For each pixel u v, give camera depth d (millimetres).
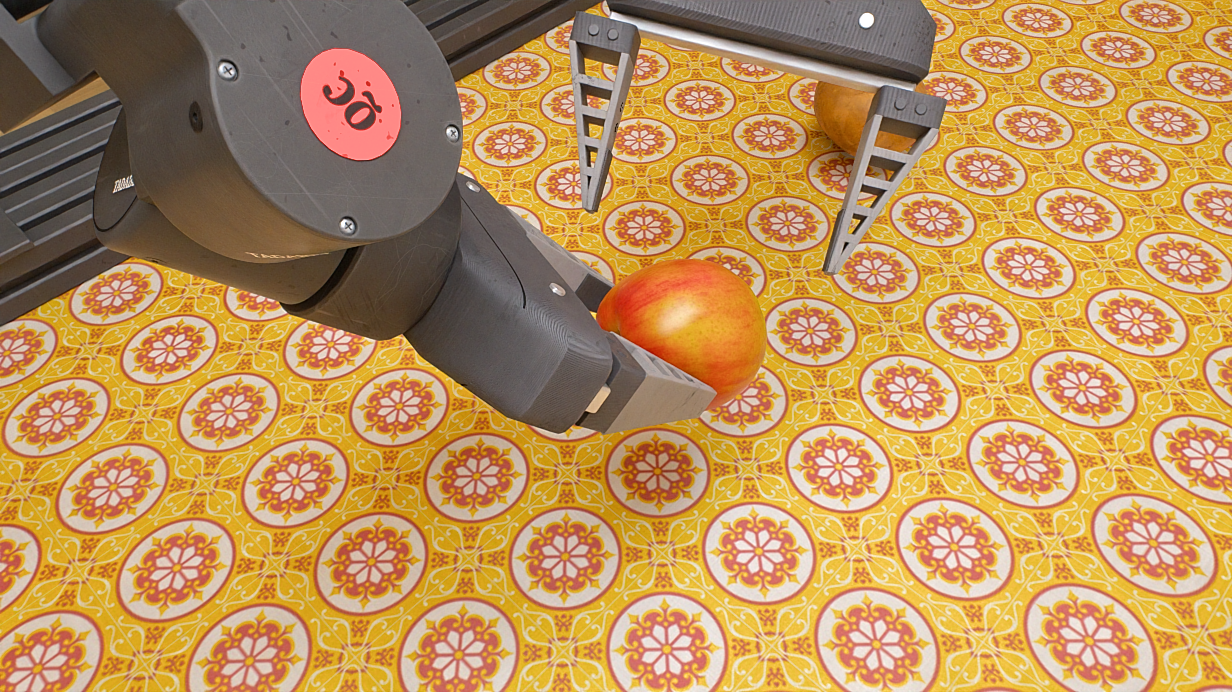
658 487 455
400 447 475
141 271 566
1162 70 679
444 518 446
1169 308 525
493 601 417
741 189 604
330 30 188
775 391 493
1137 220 574
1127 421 474
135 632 412
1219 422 473
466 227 284
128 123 201
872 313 528
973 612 408
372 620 413
